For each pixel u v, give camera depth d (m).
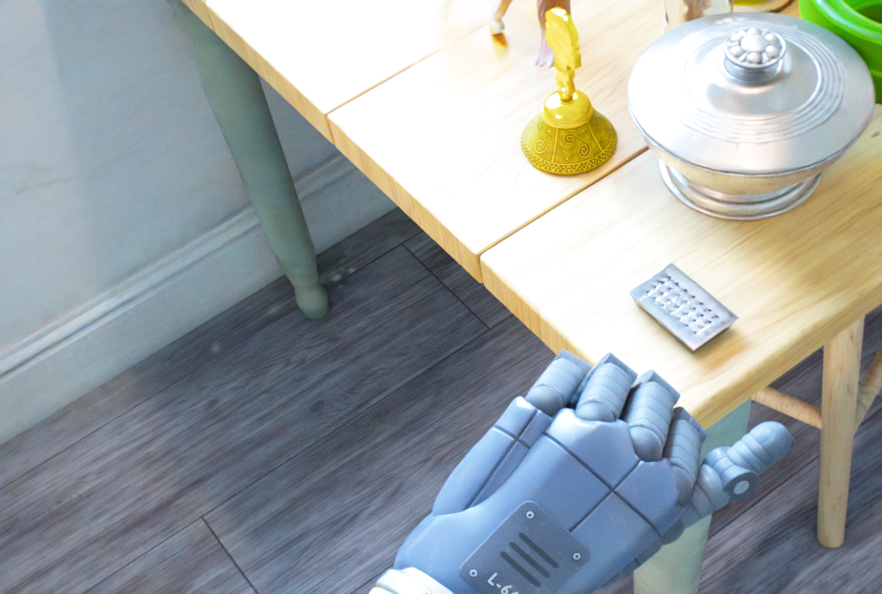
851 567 1.307
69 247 1.402
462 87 0.771
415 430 1.473
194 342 1.592
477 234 0.698
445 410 1.485
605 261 0.675
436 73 0.782
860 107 0.633
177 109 1.361
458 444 1.455
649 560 0.934
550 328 0.659
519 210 0.705
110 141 1.335
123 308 1.501
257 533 1.415
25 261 1.377
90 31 1.226
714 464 0.496
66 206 1.359
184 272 1.524
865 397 1.245
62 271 1.421
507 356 1.521
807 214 0.678
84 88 1.268
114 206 1.402
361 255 1.647
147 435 1.514
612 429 0.461
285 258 1.469
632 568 0.482
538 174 0.720
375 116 0.765
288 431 1.494
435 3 0.823
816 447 1.397
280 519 1.423
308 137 1.517
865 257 0.656
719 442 0.772
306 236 1.458
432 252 1.635
